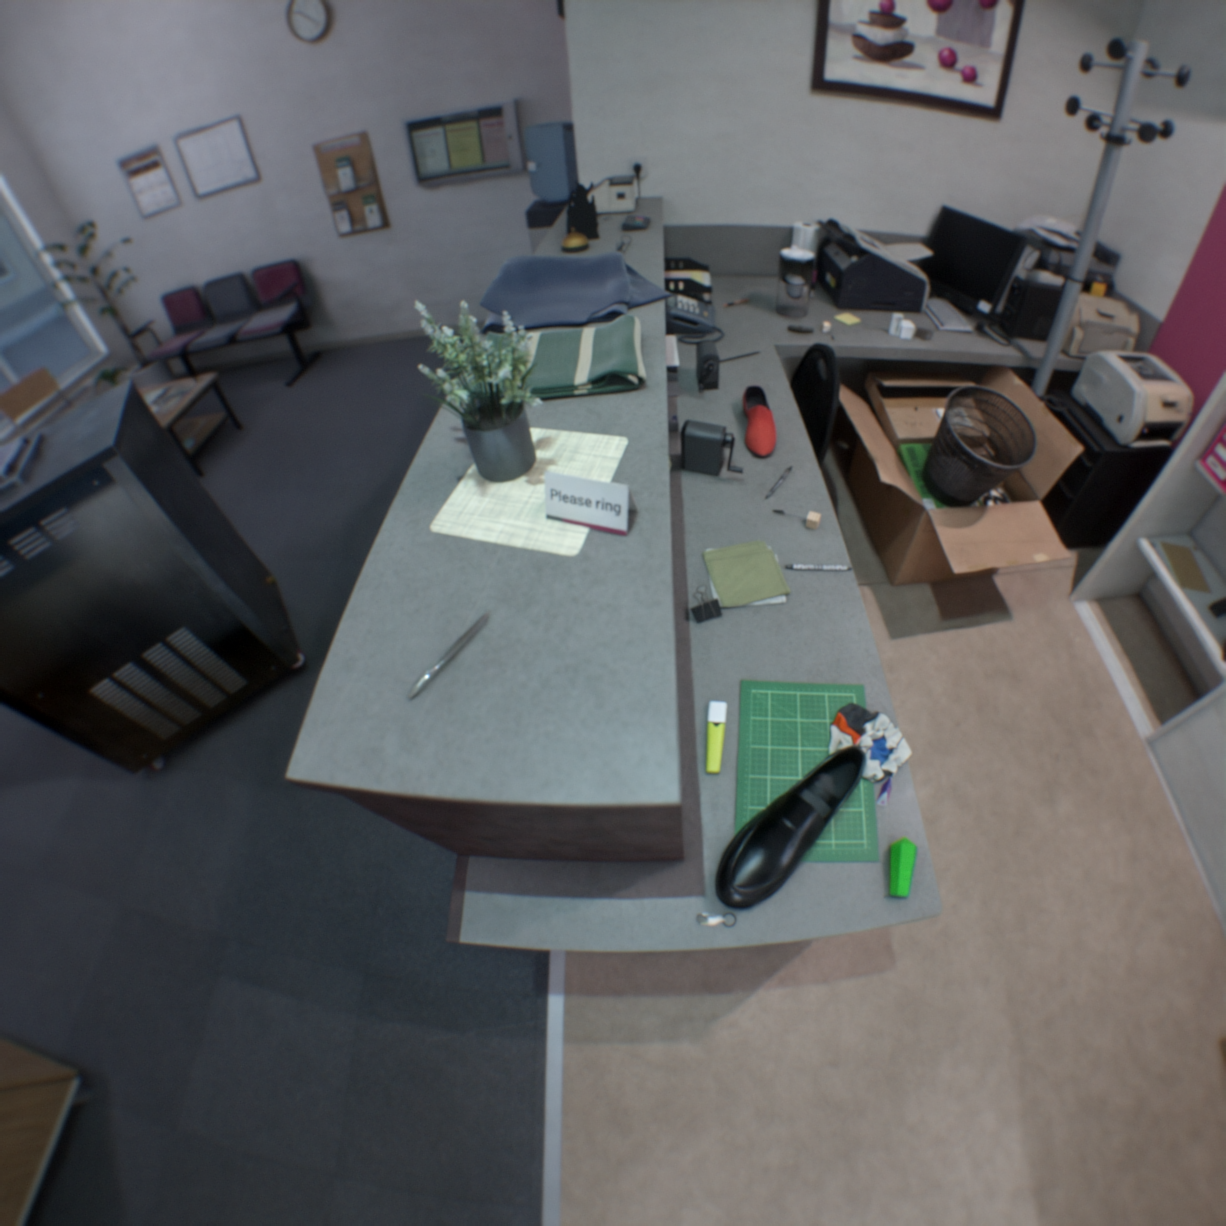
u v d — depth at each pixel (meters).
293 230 2.819
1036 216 1.876
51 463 0.803
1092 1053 0.786
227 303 2.984
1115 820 1.214
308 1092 0.739
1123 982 0.889
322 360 3.389
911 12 1.414
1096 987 0.897
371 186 2.709
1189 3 1.080
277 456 2.550
